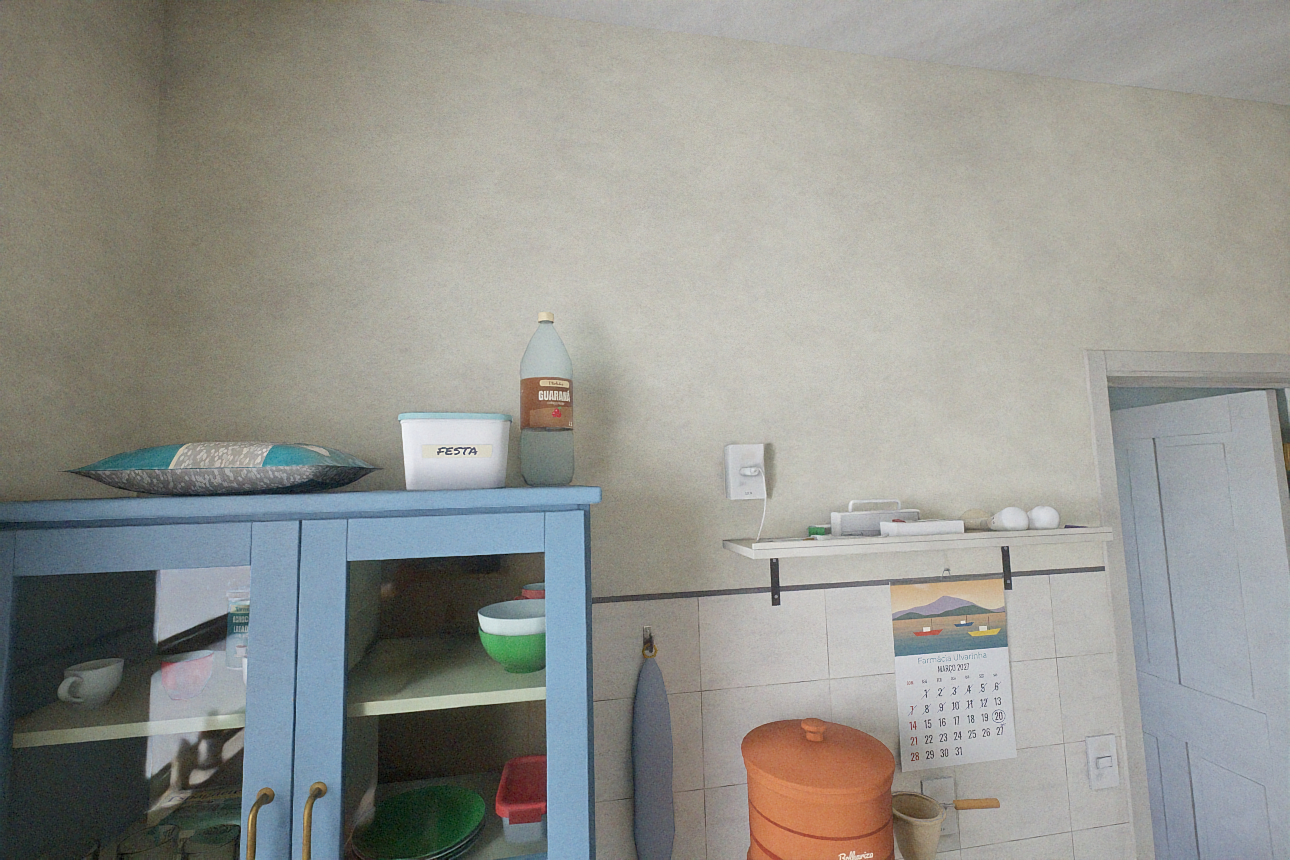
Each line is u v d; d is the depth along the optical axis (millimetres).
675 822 1197
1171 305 1561
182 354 1115
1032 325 1474
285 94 1197
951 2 1307
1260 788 1849
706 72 1376
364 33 1238
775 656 1269
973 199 1479
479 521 815
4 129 816
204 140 1160
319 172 1194
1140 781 1390
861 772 982
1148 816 1385
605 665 1202
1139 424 2230
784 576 1290
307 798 743
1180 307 1566
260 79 1191
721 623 1254
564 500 824
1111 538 1232
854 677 1297
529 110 1288
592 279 1277
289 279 1163
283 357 1147
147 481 820
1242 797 1901
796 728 1131
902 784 1293
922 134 1470
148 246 1117
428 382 1193
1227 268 1609
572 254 1274
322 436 1146
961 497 1390
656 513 1252
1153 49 1470
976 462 1406
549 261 1263
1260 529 1833
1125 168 1578
